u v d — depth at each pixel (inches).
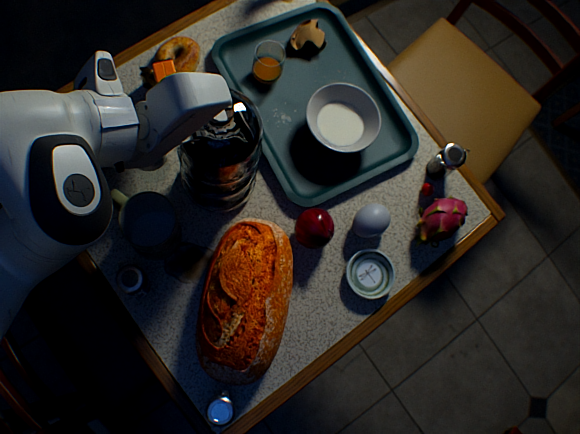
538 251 74.49
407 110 43.62
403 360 67.63
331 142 40.72
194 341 36.47
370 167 41.40
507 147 56.49
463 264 72.27
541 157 78.77
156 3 76.36
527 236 74.85
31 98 19.04
